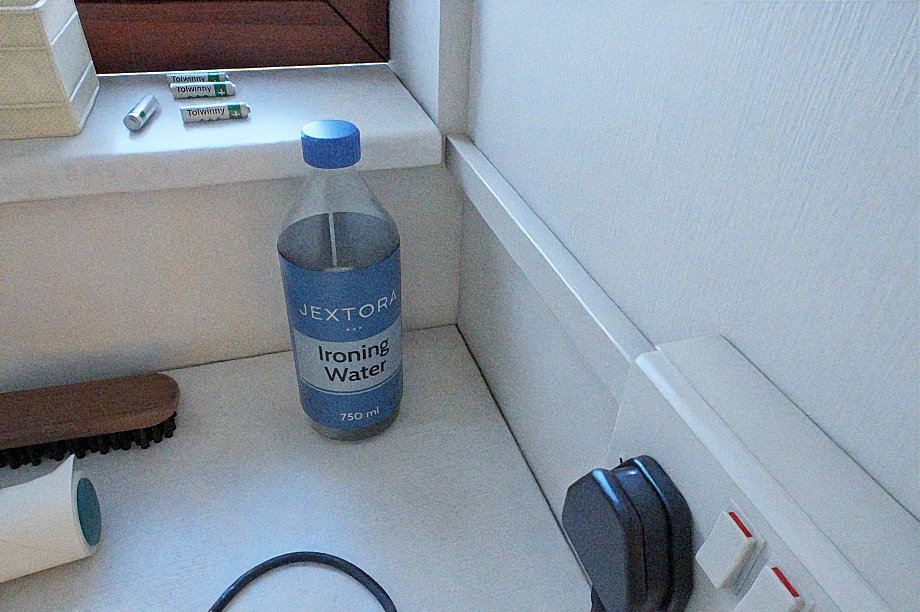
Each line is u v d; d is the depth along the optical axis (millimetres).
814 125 174
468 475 424
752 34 190
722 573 175
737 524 169
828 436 184
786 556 157
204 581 357
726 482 175
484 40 399
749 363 209
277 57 533
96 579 356
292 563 367
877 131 157
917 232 151
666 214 244
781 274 193
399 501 405
